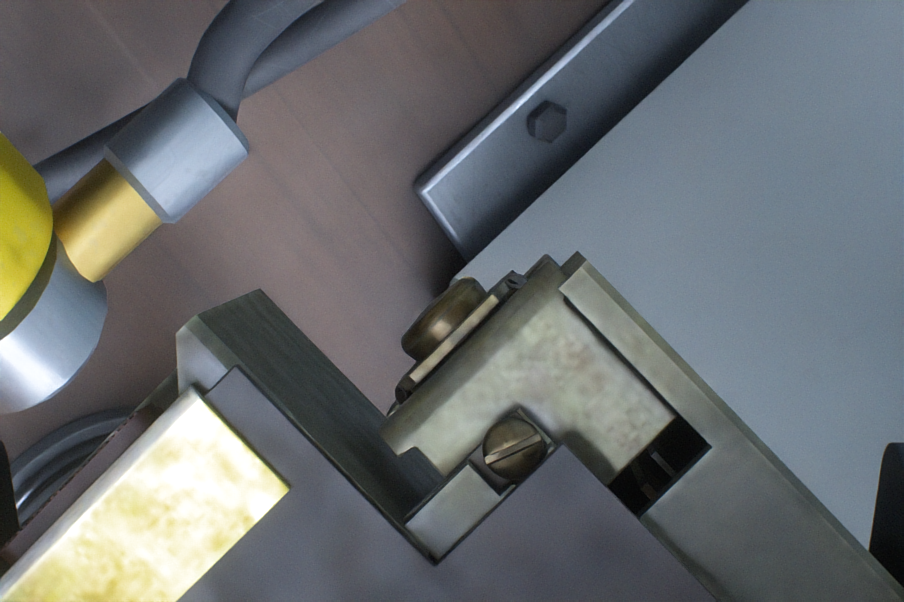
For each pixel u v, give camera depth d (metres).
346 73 0.465
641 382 0.136
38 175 0.294
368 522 0.132
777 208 0.455
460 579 0.132
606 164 0.492
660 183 0.479
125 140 0.300
